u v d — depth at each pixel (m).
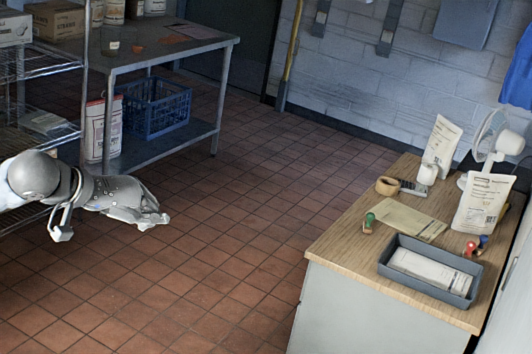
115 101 3.437
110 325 2.648
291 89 5.389
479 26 4.330
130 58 3.161
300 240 3.556
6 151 2.979
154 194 3.734
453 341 1.910
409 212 2.453
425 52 4.701
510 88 4.427
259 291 3.052
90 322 2.643
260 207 3.823
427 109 4.845
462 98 4.680
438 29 4.477
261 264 3.266
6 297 2.689
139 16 3.881
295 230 3.647
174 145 3.855
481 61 4.520
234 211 3.721
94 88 5.160
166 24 3.935
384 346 2.048
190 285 2.997
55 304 2.705
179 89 5.512
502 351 0.950
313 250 2.073
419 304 1.914
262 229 3.591
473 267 2.097
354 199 4.156
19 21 2.871
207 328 2.741
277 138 4.885
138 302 2.816
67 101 4.803
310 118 5.388
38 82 5.057
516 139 2.584
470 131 4.736
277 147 4.722
